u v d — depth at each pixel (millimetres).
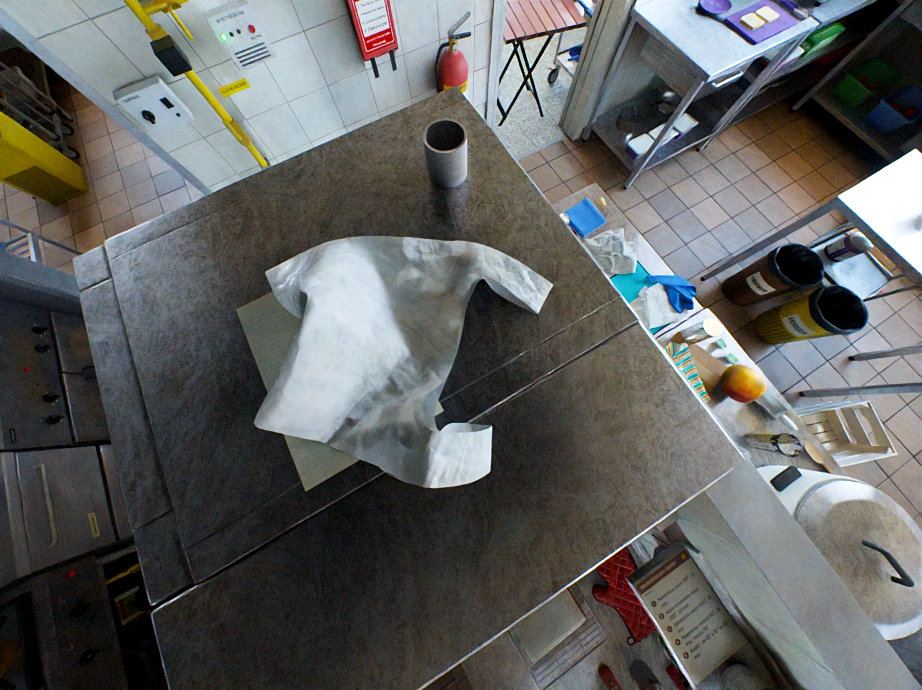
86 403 1462
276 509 368
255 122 1310
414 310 429
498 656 927
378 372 395
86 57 924
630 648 927
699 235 2337
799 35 1685
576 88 2298
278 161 1504
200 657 328
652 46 1796
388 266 450
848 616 454
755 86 2028
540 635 916
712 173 2497
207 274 458
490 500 367
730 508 498
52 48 877
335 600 341
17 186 2280
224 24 988
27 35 835
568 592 948
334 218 482
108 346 433
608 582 961
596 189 1395
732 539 509
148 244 474
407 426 341
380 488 373
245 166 1444
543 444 384
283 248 468
